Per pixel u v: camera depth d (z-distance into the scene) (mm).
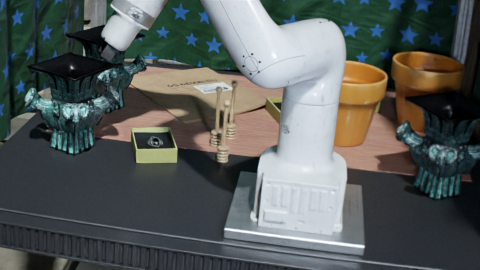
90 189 1181
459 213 1114
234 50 965
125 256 1048
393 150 1338
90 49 1468
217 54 1760
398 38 1662
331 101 1017
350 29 1673
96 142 1356
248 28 942
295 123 1032
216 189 1190
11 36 1399
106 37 1263
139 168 1258
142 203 1141
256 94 1610
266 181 1025
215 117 1473
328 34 990
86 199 1150
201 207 1132
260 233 1031
